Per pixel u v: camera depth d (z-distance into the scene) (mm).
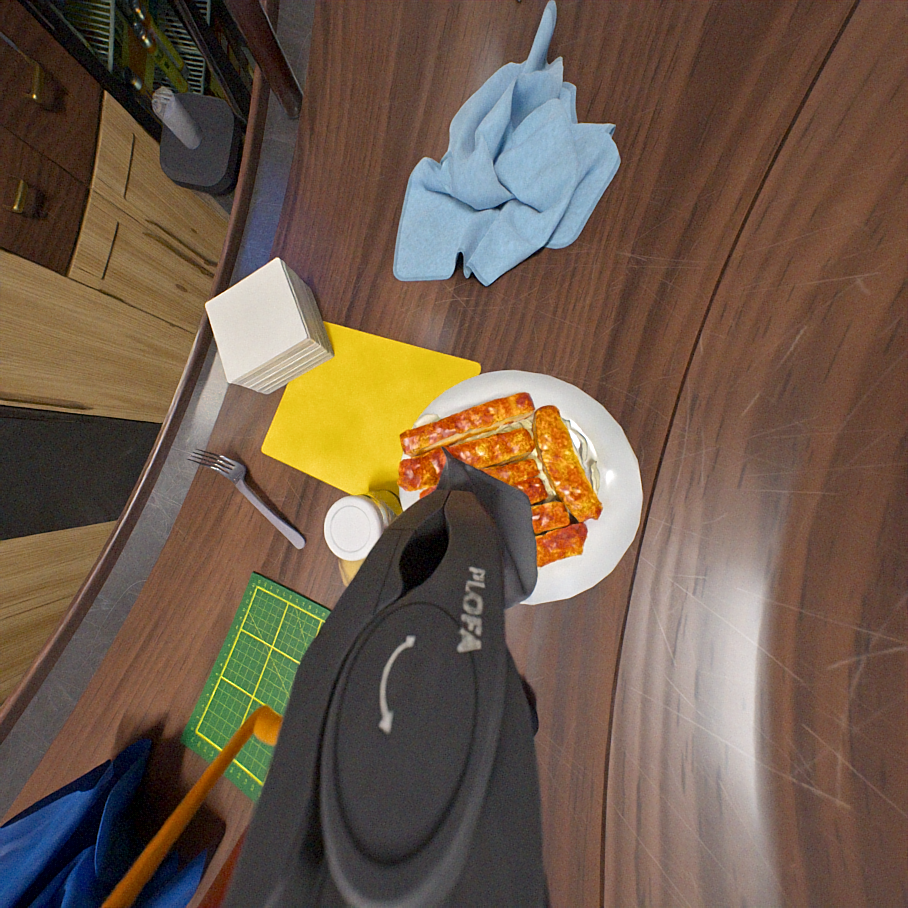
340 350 287
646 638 185
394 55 313
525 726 60
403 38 312
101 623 351
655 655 182
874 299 168
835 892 150
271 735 90
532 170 233
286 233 329
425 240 278
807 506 161
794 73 220
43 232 1012
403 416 258
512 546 178
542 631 208
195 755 267
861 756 149
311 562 265
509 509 183
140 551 356
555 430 190
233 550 290
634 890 179
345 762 51
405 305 276
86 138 1060
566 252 241
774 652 157
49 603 1268
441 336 261
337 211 313
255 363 259
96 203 1082
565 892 193
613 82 250
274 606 266
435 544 130
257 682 260
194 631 287
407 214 286
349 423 272
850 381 164
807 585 157
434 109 294
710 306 206
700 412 193
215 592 288
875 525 155
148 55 1379
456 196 254
